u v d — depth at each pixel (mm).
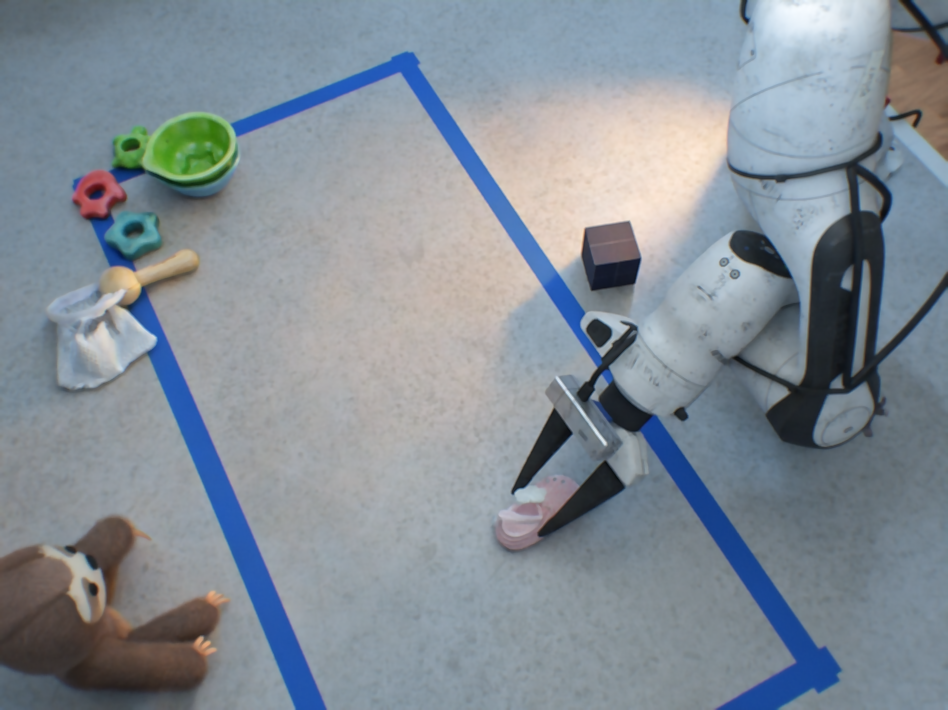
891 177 1257
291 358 1142
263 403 1113
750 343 891
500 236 1225
